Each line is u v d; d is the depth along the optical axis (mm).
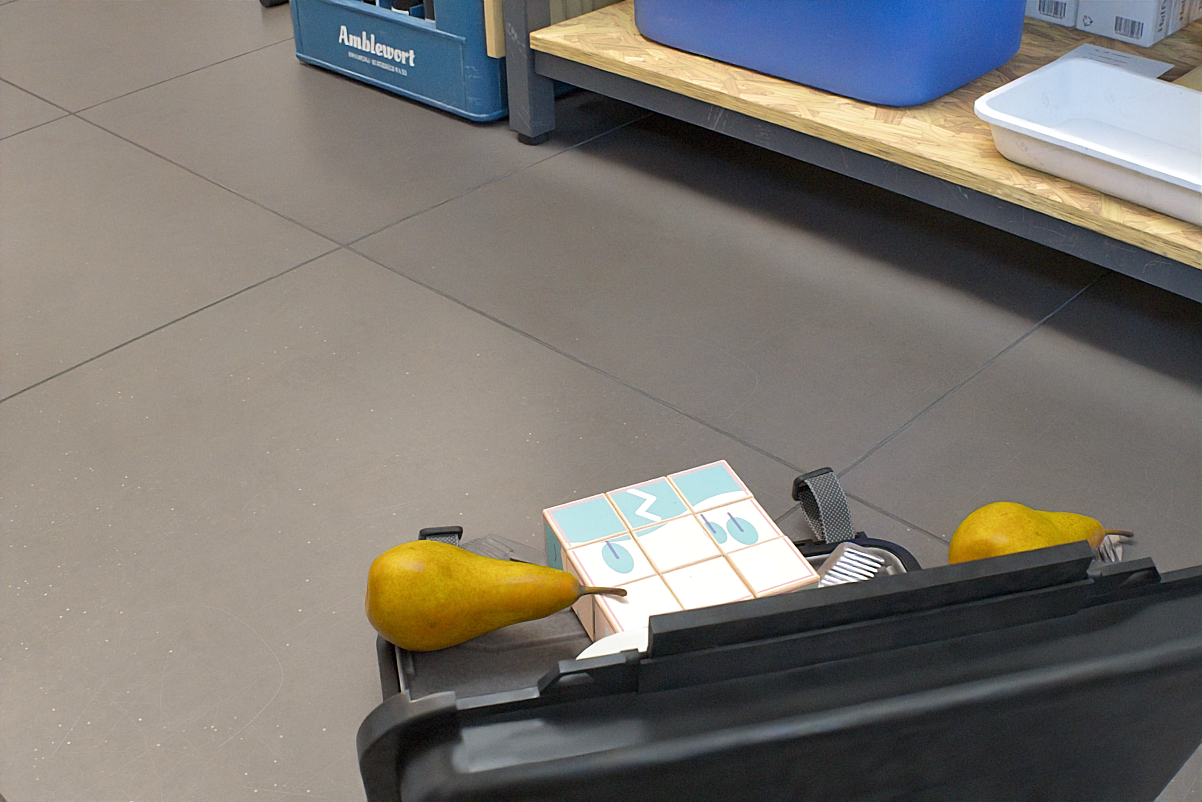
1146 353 1222
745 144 1626
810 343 1253
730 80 1414
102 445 1157
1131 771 604
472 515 1063
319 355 1265
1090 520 980
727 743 500
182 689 915
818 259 1385
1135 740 575
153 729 885
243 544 1042
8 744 874
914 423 1143
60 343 1302
